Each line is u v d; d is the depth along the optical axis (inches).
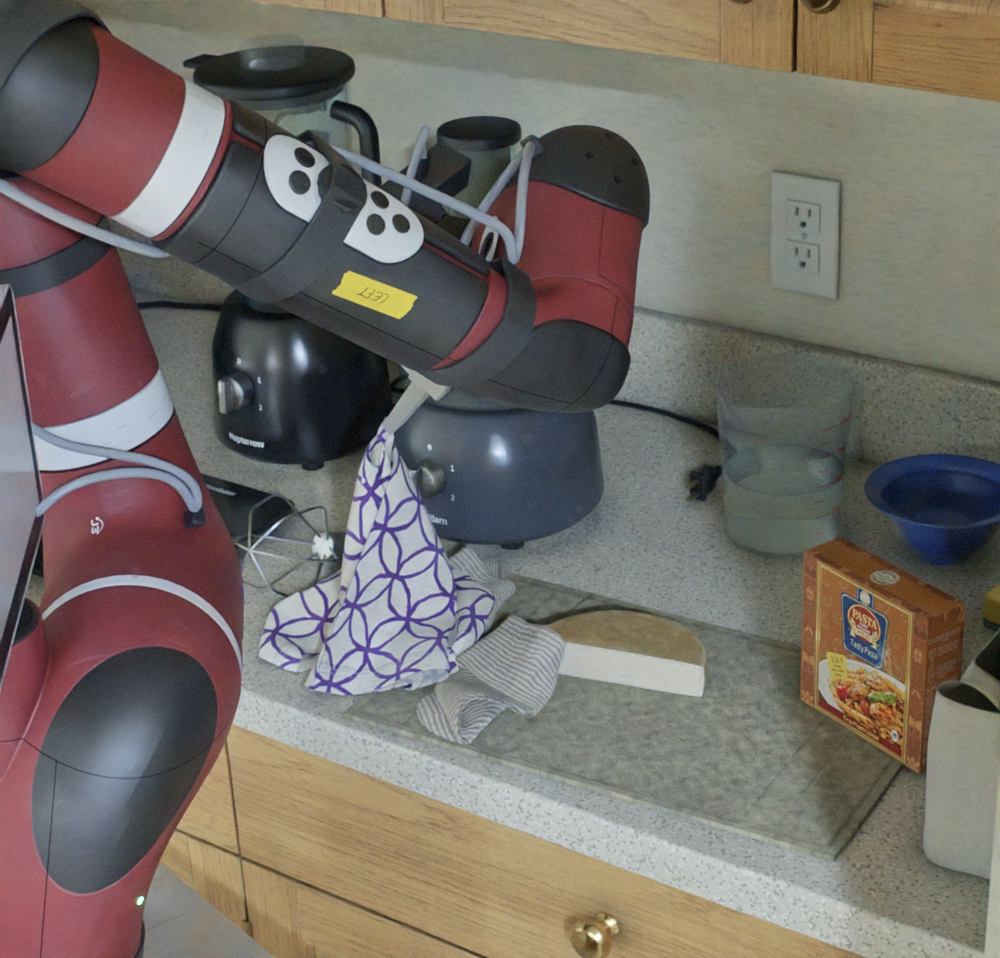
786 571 71.89
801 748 61.98
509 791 61.20
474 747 62.76
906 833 58.28
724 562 72.64
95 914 49.59
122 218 46.41
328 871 69.70
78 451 52.70
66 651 49.85
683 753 62.02
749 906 57.52
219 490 77.58
